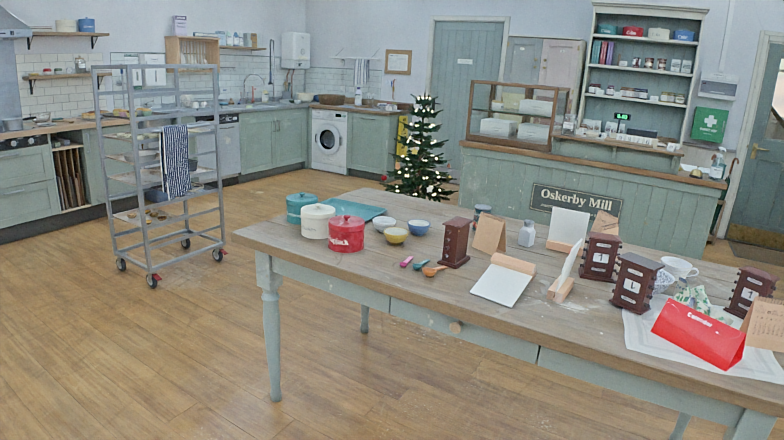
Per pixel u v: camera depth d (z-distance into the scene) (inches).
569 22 185.26
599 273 56.45
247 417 72.71
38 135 131.93
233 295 111.67
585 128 179.91
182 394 76.46
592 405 79.26
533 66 177.56
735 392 35.66
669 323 43.46
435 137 233.07
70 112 158.69
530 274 51.23
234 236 65.59
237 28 217.04
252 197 193.41
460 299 50.07
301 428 71.36
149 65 96.56
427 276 55.02
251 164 216.21
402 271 56.25
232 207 178.85
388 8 227.33
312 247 62.00
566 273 51.37
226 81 218.98
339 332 99.05
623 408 78.44
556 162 120.61
